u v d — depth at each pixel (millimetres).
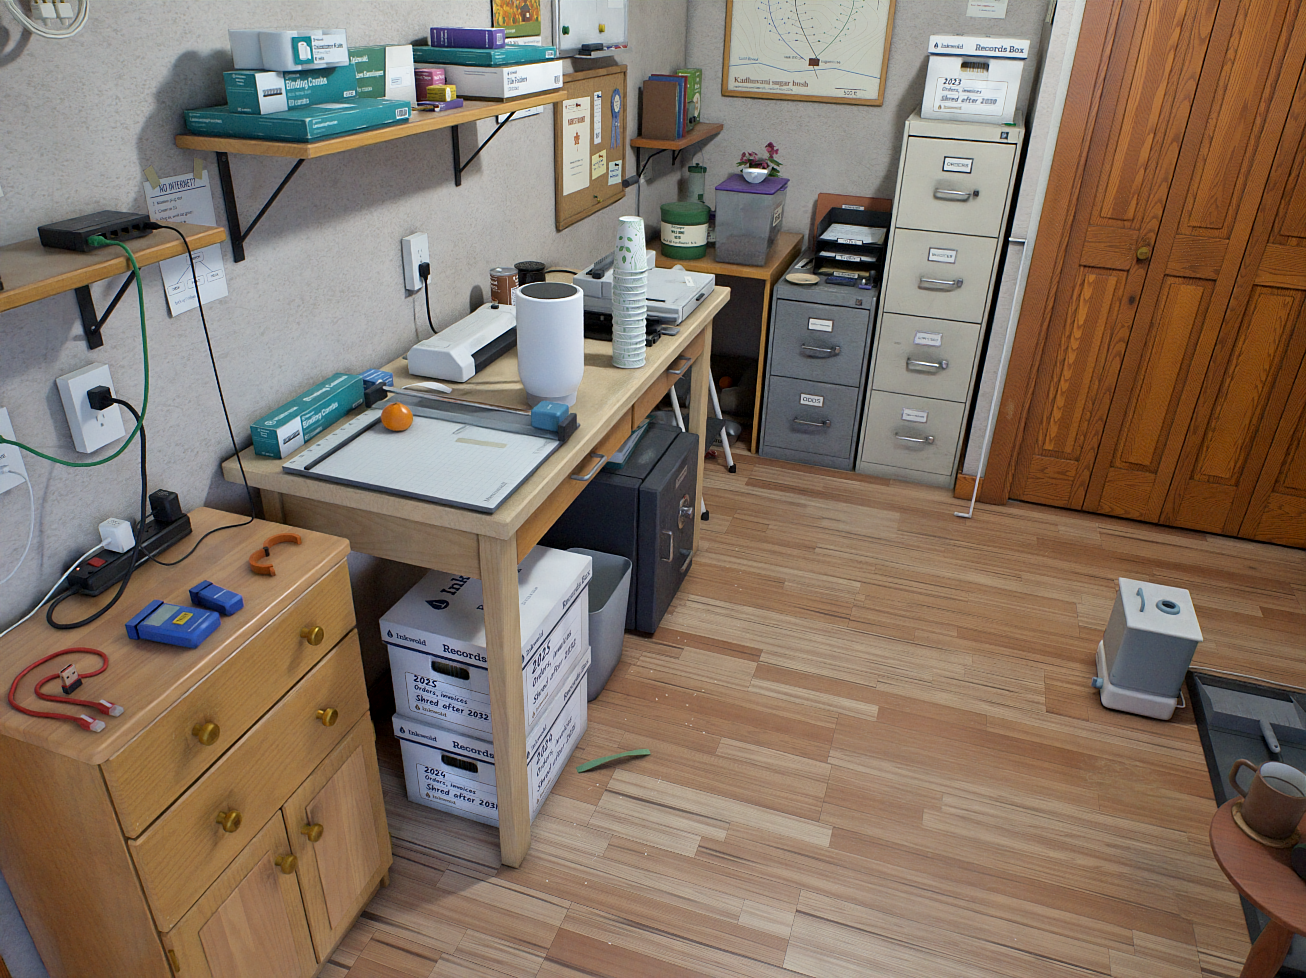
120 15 1355
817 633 2789
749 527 3327
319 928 1695
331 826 1670
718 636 2763
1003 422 3374
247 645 1369
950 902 1968
